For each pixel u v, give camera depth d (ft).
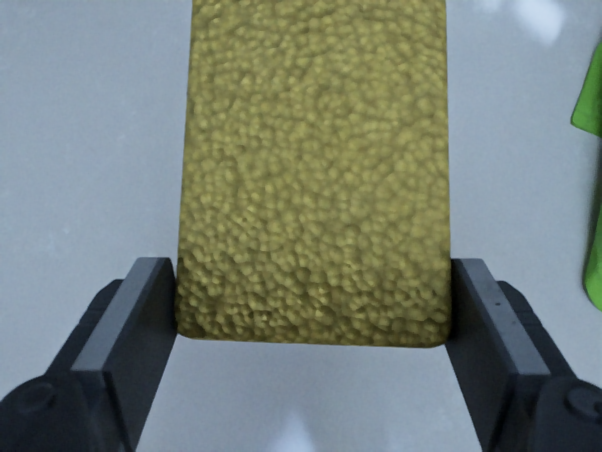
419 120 0.349
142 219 0.716
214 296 0.347
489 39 0.722
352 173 0.349
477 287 0.312
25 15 0.793
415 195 0.342
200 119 0.367
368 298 0.336
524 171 0.684
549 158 0.684
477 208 0.680
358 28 0.364
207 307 0.347
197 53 0.377
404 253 0.337
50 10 0.790
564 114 0.693
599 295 0.631
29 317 0.704
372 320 0.333
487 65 0.715
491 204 0.679
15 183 0.743
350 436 0.642
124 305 0.297
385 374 0.652
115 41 0.771
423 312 0.330
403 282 0.334
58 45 0.778
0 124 0.762
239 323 0.343
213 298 0.347
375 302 0.335
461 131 0.701
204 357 0.674
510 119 0.698
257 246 0.349
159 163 0.729
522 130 0.694
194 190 0.360
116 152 0.738
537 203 0.675
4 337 0.702
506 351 0.260
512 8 0.727
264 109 0.363
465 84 0.713
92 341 0.269
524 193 0.678
